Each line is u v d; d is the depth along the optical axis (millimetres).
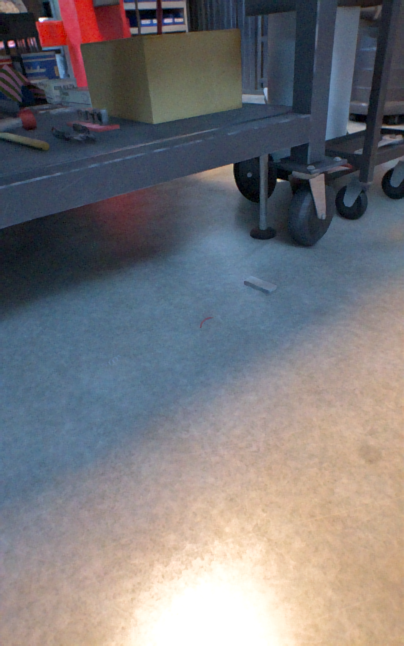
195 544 408
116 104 874
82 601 374
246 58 3484
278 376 600
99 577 390
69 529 431
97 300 822
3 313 808
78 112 818
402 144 1047
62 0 2298
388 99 1967
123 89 825
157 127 745
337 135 1122
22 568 402
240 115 789
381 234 981
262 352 648
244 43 3439
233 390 583
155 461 494
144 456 501
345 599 359
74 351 687
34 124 821
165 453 502
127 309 785
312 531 410
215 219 1145
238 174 1266
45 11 6124
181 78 772
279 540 405
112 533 424
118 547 412
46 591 383
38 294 861
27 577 395
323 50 714
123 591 378
